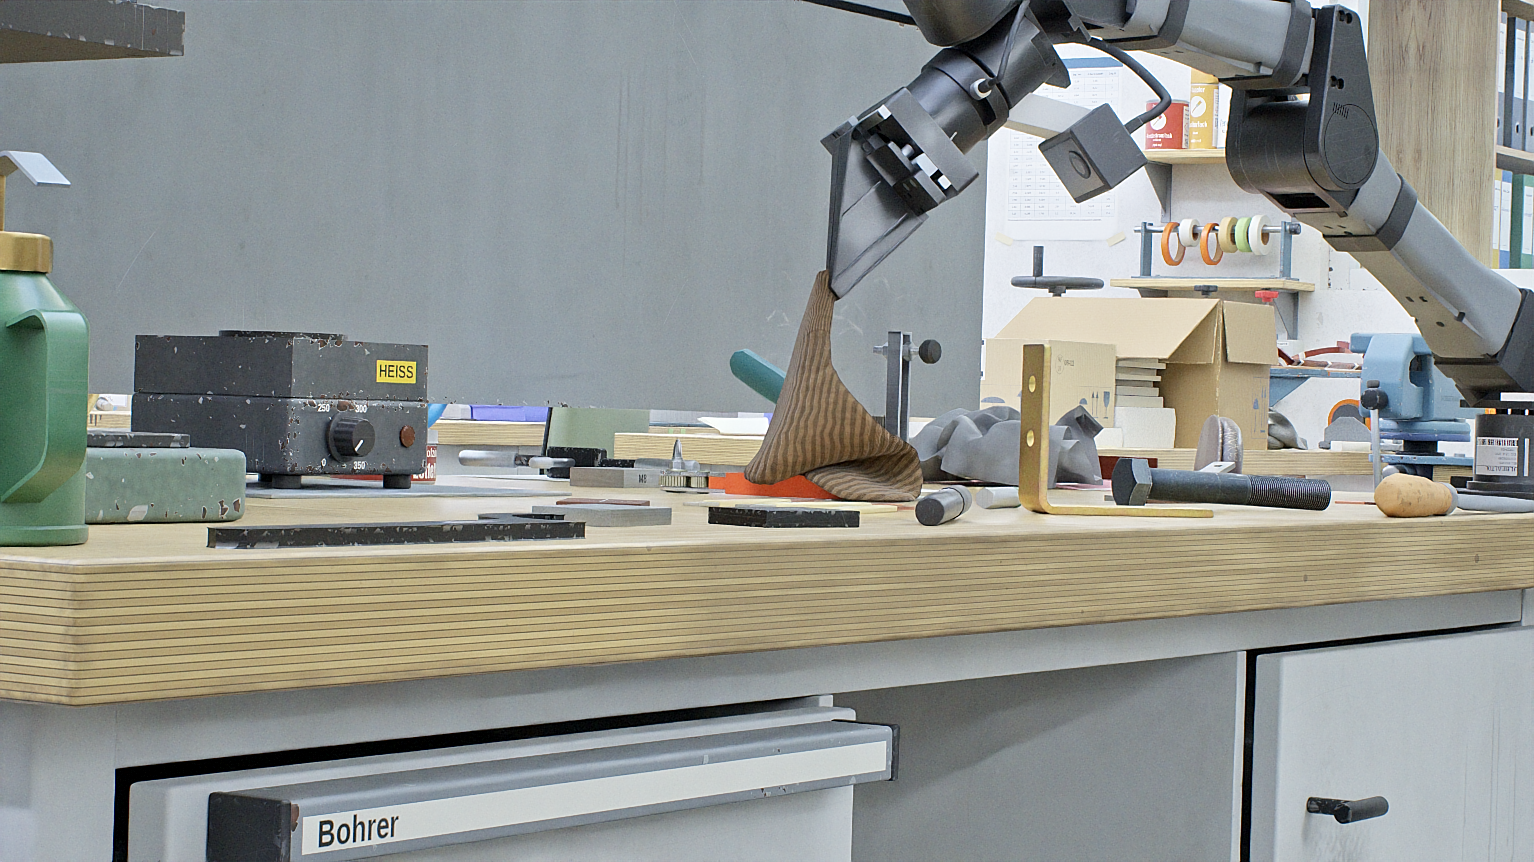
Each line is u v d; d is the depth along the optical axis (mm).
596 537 1348
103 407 6924
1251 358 6417
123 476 1323
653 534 1397
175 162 2073
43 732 1121
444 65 2295
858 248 2036
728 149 2595
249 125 2130
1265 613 1956
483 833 1235
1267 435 6541
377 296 2242
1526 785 2268
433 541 1243
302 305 2178
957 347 2908
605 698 1397
